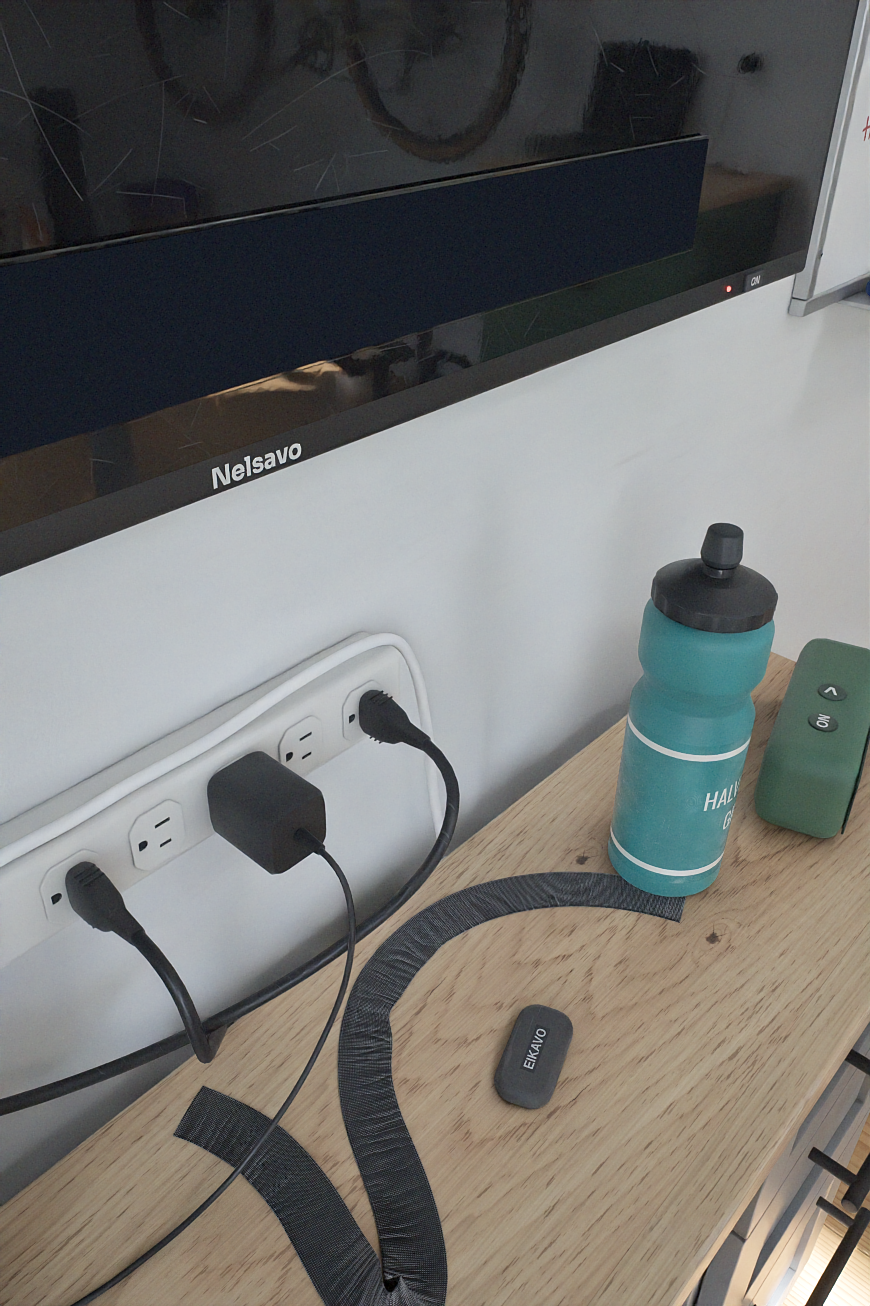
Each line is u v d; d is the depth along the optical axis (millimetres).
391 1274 475
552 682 815
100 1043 576
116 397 345
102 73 306
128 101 315
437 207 422
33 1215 499
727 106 562
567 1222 501
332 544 563
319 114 368
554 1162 526
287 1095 554
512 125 443
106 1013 571
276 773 506
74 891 455
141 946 438
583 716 880
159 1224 497
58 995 537
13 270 304
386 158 398
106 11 300
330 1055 575
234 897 616
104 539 452
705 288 620
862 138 835
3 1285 473
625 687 922
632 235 534
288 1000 605
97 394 340
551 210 477
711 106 550
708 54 530
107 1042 580
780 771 702
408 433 575
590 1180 519
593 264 518
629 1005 606
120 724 499
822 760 691
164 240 337
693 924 658
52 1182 513
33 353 318
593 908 668
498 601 710
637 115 505
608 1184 517
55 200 310
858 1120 981
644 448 782
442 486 615
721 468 898
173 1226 496
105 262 324
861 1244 1281
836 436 1079
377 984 614
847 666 779
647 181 525
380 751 673
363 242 400
